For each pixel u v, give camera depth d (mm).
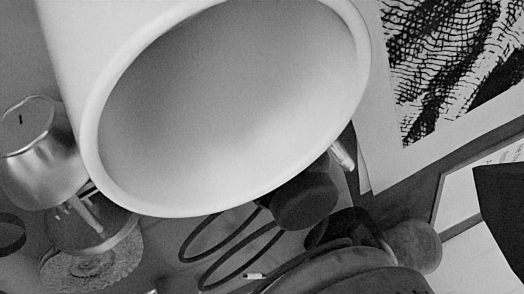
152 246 493
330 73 228
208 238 521
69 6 183
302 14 235
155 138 252
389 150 518
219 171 249
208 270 412
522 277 89
